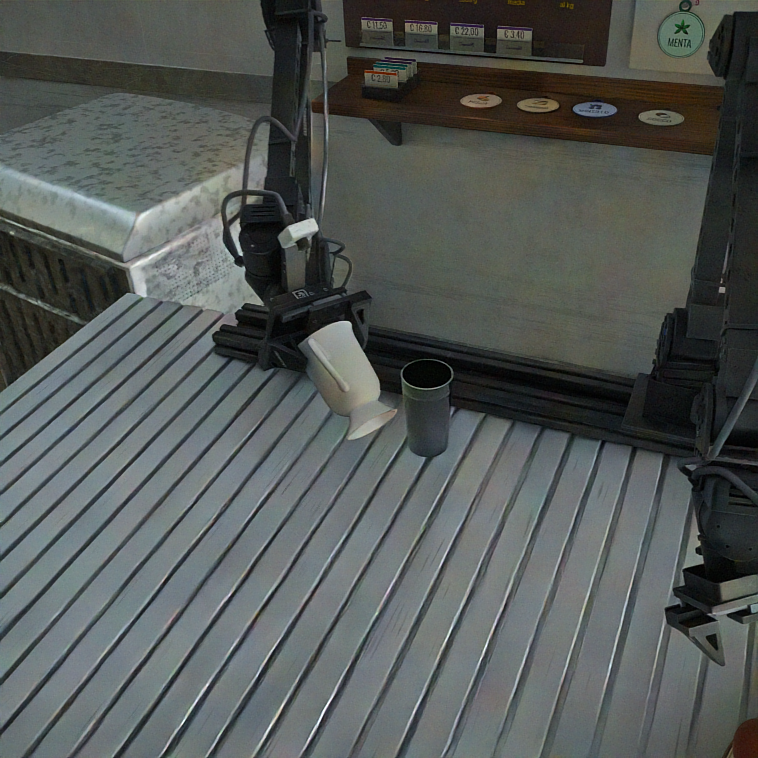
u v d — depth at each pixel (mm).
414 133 2635
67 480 1292
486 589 1093
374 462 1296
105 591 1116
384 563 1135
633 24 2206
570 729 934
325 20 1284
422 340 1483
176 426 1385
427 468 1280
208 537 1186
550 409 1321
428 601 1097
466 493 1234
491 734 933
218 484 1271
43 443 1364
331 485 1259
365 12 2463
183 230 1996
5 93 3194
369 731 942
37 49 3024
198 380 1485
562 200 2566
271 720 958
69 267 2049
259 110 2806
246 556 1155
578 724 938
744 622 814
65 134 2298
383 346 1485
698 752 907
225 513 1222
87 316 2115
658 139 2099
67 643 1053
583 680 982
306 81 1220
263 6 1298
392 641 1035
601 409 1314
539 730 935
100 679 1009
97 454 1337
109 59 2927
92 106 2476
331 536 1178
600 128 2153
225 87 2802
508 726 953
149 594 1109
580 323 2773
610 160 2444
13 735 956
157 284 1964
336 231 2950
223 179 2047
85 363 1541
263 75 2724
